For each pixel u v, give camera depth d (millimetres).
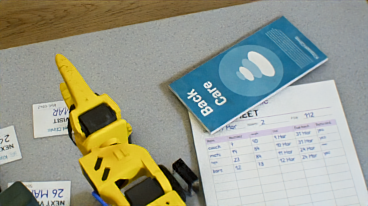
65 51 1195
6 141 1116
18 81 1172
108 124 793
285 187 1038
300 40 1160
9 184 1079
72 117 792
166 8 2164
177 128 1107
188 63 1165
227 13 1209
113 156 787
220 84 1126
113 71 1168
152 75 1159
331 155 1057
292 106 1103
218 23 1200
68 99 859
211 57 1167
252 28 1190
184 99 1117
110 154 788
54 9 2194
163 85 1148
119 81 1158
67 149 1104
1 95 1161
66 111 1135
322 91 1112
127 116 1125
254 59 1147
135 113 1126
